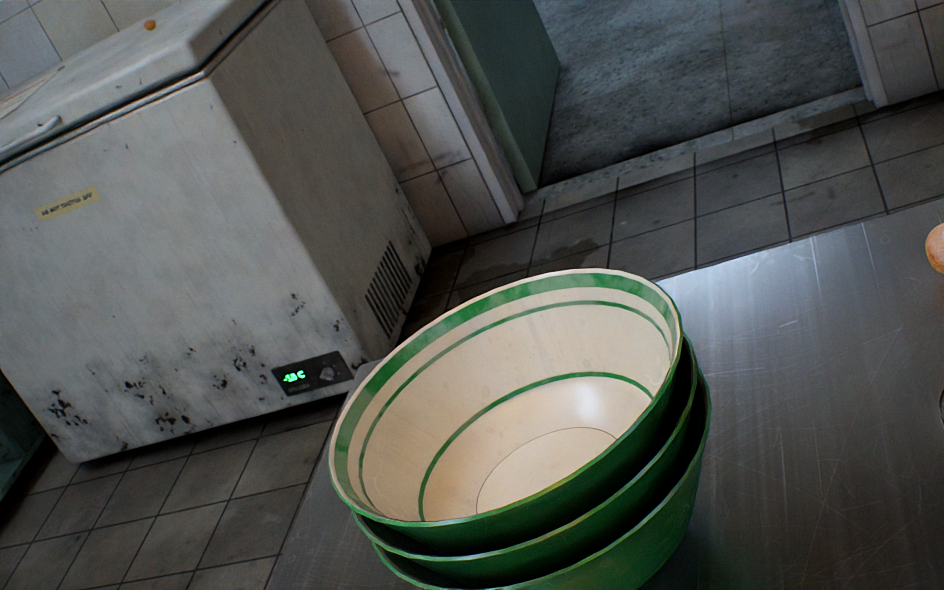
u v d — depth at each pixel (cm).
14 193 217.2
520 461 45.0
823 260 54.6
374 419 44.5
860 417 44.0
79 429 251.7
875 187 214.2
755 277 56.1
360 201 240.5
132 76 197.0
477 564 36.3
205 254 216.7
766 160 243.8
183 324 227.8
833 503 40.8
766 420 46.6
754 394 48.4
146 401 242.2
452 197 273.6
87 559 228.4
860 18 230.7
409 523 35.9
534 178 283.6
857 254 53.6
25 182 215.1
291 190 213.3
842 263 53.6
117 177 210.4
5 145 205.6
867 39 232.9
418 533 36.7
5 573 238.9
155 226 215.2
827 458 43.0
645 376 42.9
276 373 229.8
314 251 215.2
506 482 44.2
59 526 246.5
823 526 40.1
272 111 214.4
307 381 229.4
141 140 204.7
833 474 42.1
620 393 44.4
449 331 46.9
